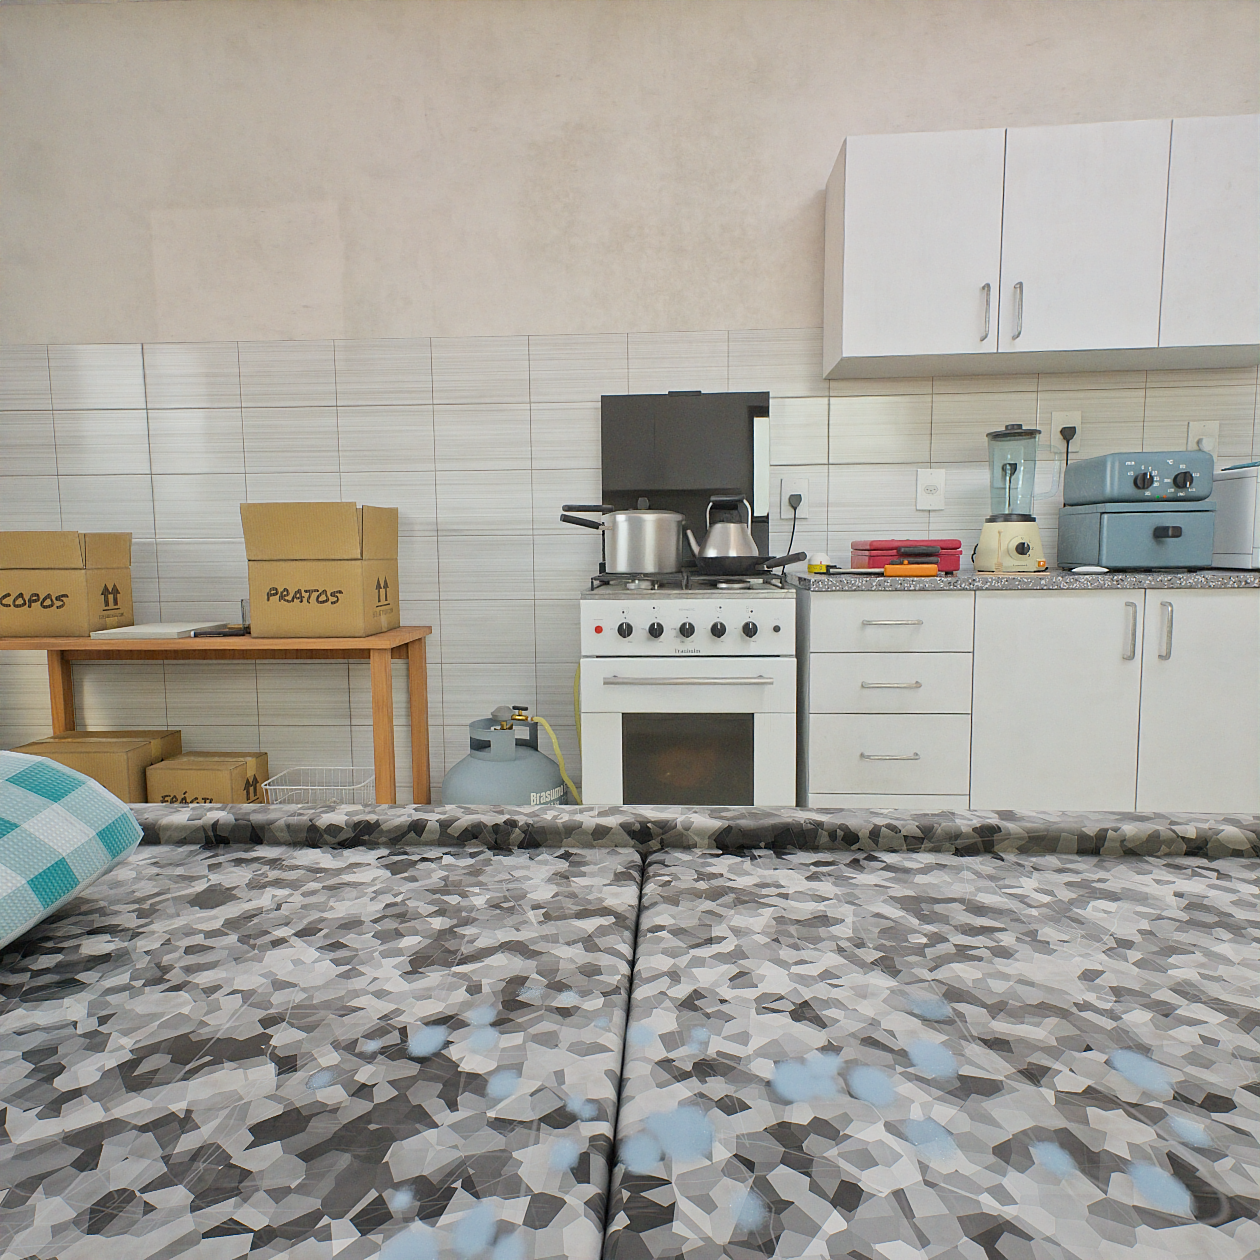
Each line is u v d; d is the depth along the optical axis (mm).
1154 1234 109
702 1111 132
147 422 2687
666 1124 128
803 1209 112
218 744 2774
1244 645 2041
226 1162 122
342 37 2548
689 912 202
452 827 249
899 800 2125
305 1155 123
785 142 2501
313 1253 107
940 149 2192
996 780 2106
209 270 2637
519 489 2637
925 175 2200
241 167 2601
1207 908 203
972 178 2194
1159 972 173
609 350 2581
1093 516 2242
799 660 2278
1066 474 2409
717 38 2486
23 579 2445
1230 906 204
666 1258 105
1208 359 2363
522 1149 124
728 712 2064
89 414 2696
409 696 2721
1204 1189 116
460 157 2560
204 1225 111
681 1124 128
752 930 192
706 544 2386
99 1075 143
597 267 2566
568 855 239
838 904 205
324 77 2562
